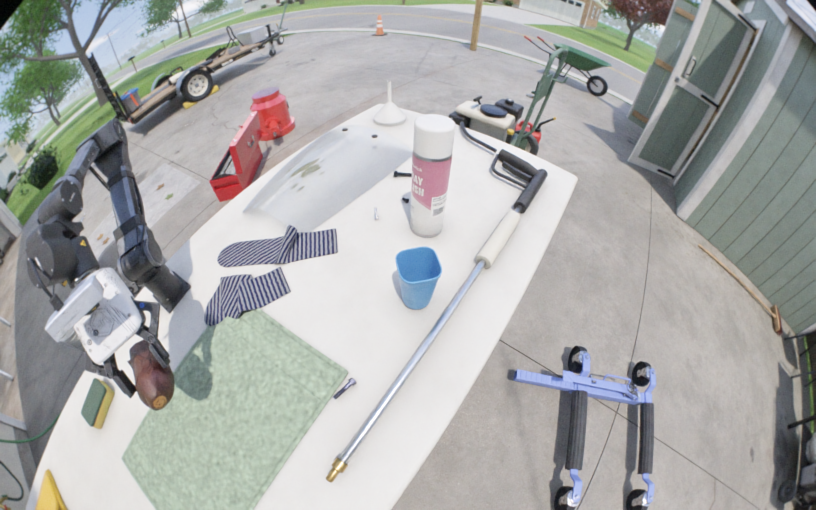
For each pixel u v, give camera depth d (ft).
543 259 5.016
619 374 4.084
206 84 8.992
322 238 1.918
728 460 3.273
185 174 6.274
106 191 6.442
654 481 3.292
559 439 3.659
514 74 10.127
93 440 1.189
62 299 4.403
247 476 1.245
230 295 1.684
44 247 0.498
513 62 11.335
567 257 5.074
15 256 5.452
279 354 1.544
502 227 1.880
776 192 3.255
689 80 3.906
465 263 1.862
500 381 4.023
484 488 3.386
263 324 1.620
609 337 4.370
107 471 1.121
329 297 1.725
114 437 1.232
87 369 0.821
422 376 1.534
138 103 7.418
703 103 4.250
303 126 7.062
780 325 4.474
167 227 5.314
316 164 2.072
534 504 3.275
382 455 1.352
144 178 6.455
